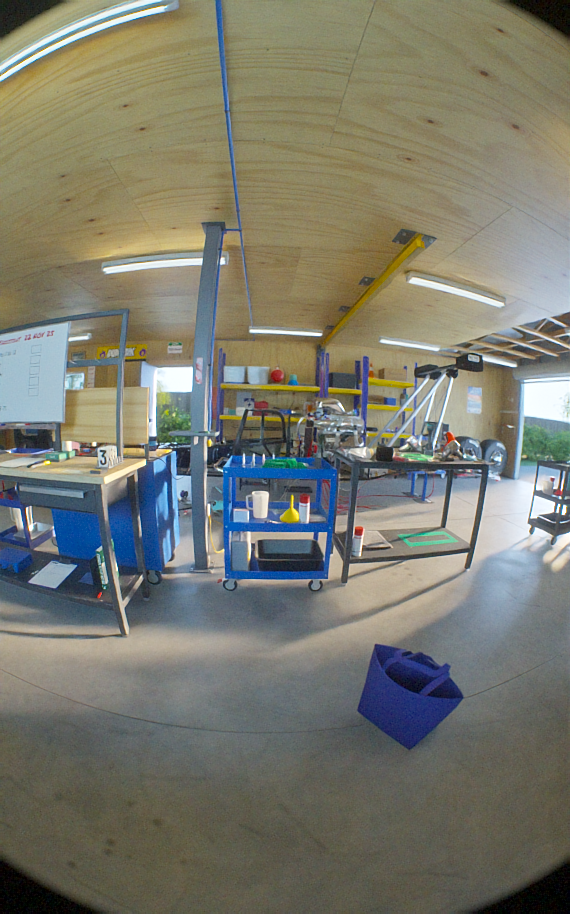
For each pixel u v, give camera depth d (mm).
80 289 2699
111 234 1763
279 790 573
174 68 459
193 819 410
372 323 4262
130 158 1000
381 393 6056
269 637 1461
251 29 299
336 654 1328
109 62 308
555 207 940
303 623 1596
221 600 1787
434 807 412
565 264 1469
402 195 1370
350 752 736
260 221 1830
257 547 2159
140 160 1038
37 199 1057
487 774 475
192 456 2048
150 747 681
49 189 1016
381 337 4934
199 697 995
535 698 752
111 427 1697
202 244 2139
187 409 9749
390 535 2409
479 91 421
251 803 511
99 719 738
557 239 1230
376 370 5992
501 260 1812
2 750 351
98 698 846
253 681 1130
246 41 364
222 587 1944
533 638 1165
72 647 1100
